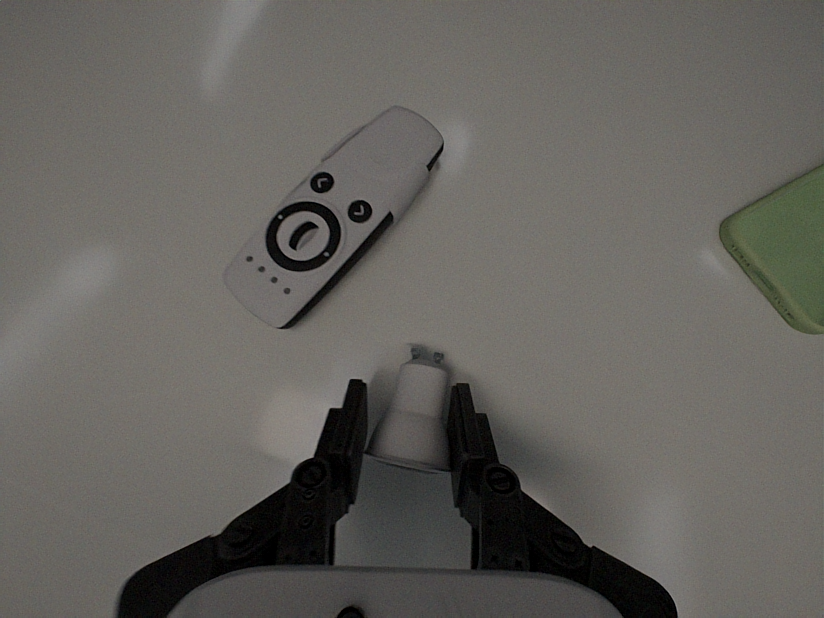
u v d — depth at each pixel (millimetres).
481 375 162
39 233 185
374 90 200
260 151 193
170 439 159
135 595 78
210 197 187
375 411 160
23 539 151
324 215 160
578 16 208
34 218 187
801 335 163
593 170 185
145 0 220
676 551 144
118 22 216
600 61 200
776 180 181
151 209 186
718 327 164
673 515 147
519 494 98
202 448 158
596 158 186
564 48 203
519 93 197
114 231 184
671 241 175
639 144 188
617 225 177
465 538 147
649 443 154
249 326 170
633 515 148
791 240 173
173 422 161
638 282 170
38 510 154
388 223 168
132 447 159
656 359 162
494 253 176
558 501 149
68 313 174
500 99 196
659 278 171
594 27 206
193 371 166
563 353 164
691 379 159
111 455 158
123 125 199
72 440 160
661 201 180
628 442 154
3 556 150
